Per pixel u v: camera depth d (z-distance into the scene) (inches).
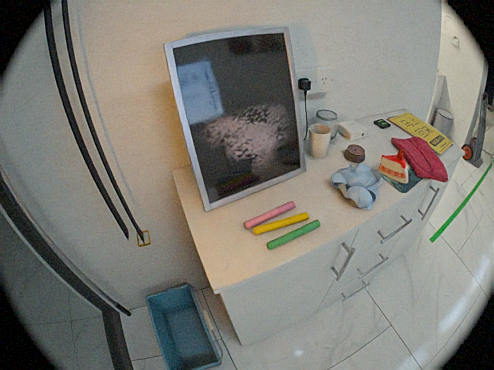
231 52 19.09
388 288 45.07
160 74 22.01
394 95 37.99
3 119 14.70
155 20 18.21
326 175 27.04
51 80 16.36
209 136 21.25
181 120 19.46
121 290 39.52
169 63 17.15
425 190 28.41
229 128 21.79
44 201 23.08
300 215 22.07
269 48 20.34
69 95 18.45
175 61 17.43
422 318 37.02
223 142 22.04
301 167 26.95
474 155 73.13
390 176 25.60
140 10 16.85
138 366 34.46
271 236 21.41
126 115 22.96
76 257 30.45
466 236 50.23
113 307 42.05
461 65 65.19
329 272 27.76
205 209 23.60
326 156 29.69
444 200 62.47
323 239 20.74
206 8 19.41
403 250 45.48
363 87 33.85
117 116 22.53
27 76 14.31
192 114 19.83
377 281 46.99
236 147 22.80
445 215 57.83
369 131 34.17
